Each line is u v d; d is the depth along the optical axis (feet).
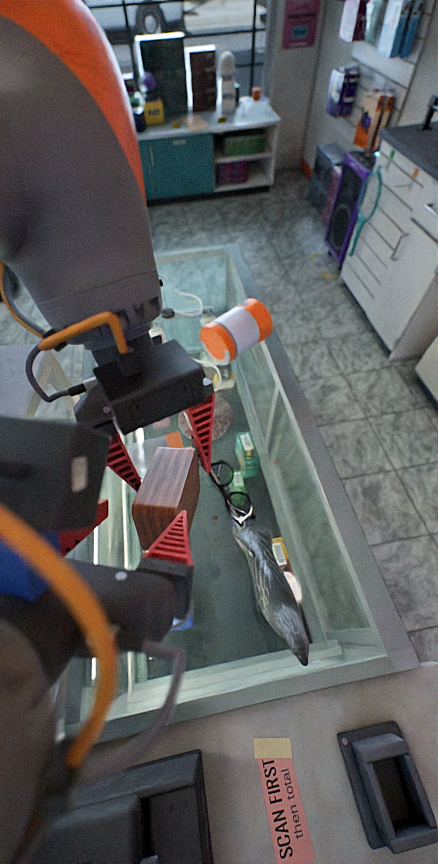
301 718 1.501
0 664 0.365
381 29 7.336
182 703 1.486
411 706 1.514
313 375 6.624
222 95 9.654
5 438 0.454
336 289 8.140
